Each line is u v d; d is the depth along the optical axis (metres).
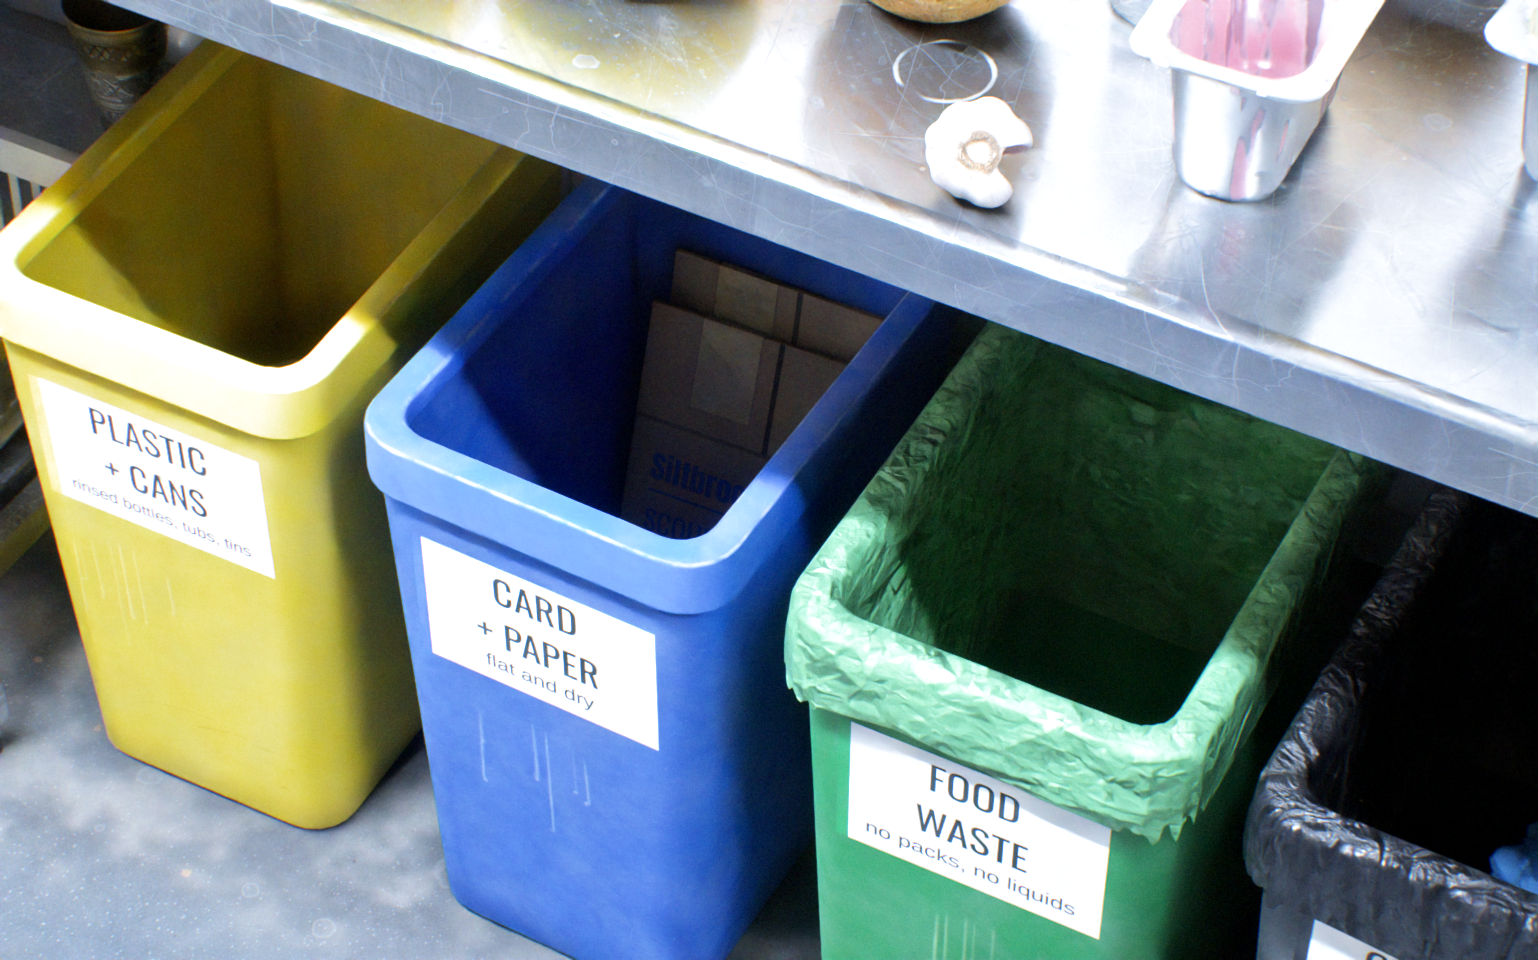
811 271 2.623
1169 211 1.929
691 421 2.696
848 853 2.400
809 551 2.456
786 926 2.712
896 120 1.981
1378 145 1.973
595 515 2.315
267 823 2.775
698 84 2.001
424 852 2.757
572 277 2.580
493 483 2.334
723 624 2.354
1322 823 2.137
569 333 2.606
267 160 2.794
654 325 2.676
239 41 2.078
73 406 2.520
